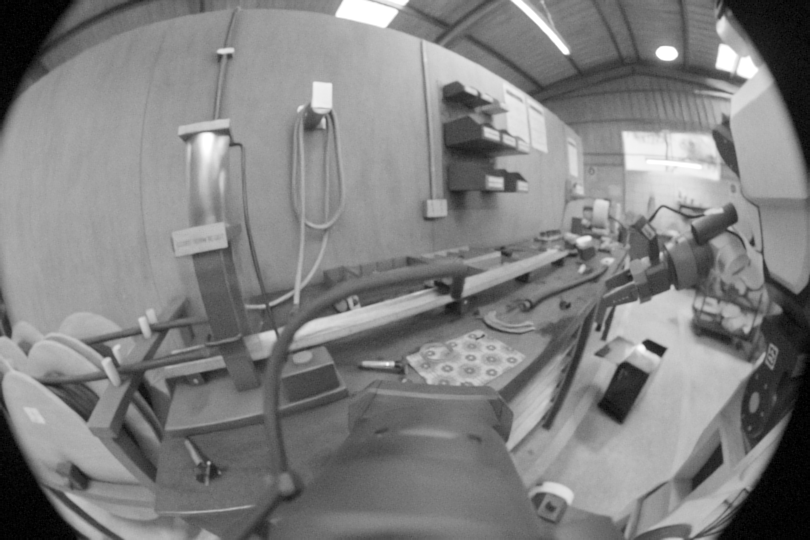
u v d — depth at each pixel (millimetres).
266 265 772
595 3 1031
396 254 1055
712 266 147
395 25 2375
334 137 737
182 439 184
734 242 98
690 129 1493
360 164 881
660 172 2379
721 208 115
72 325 227
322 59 683
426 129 1003
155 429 311
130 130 372
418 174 1031
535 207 1655
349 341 482
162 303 570
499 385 325
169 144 485
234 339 244
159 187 503
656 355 815
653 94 1881
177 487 112
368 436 74
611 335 1642
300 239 744
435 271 75
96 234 370
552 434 910
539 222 1731
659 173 2403
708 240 149
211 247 228
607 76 2506
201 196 247
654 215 236
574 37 2027
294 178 706
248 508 129
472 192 1231
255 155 669
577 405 1048
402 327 534
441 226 1162
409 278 75
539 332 455
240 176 659
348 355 433
